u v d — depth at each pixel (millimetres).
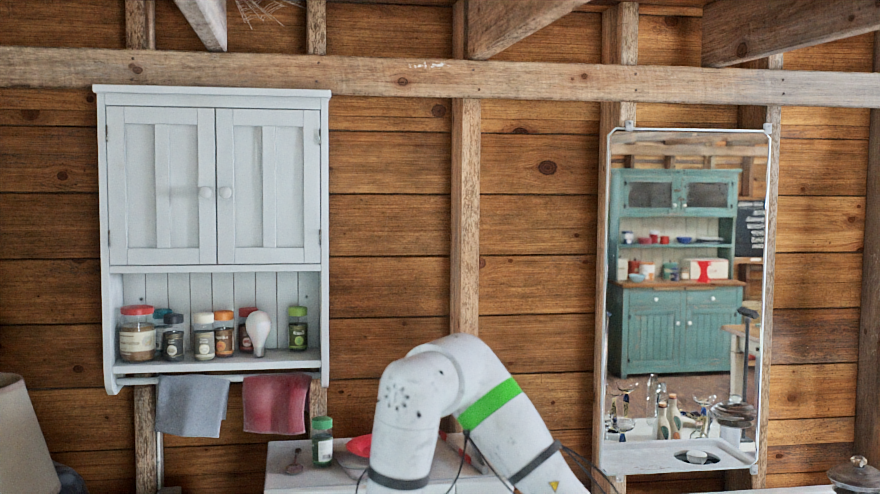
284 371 2247
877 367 2449
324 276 1934
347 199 2238
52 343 2141
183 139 1864
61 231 2123
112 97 1825
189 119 1856
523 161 2310
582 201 2349
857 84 2247
